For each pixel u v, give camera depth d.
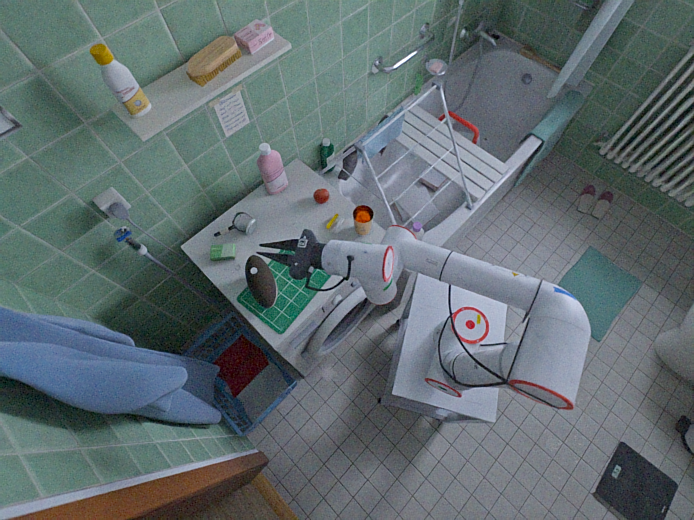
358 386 1.981
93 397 0.762
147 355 1.050
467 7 1.963
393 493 1.773
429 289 1.389
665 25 1.770
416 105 2.056
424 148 1.926
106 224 1.177
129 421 1.008
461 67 2.241
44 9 0.742
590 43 1.737
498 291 0.795
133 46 0.904
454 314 1.131
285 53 1.264
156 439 1.056
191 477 1.032
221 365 2.018
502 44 2.332
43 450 0.674
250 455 1.633
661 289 2.227
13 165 0.881
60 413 0.793
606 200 2.420
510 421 1.911
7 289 1.015
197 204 1.422
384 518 1.730
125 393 0.845
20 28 0.733
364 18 1.439
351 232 1.418
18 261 1.041
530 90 2.372
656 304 2.186
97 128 0.967
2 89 0.775
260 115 1.367
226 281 1.329
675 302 2.192
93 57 0.794
